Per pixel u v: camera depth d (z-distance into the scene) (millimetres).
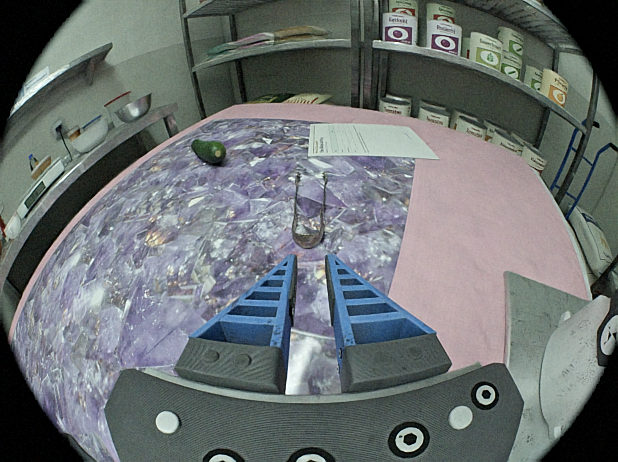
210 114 1463
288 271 95
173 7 631
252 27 1057
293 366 163
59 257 256
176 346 171
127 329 175
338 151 427
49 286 195
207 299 212
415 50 545
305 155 424
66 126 466
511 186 345
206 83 1283
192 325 189
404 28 525
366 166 383
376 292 76
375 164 388
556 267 188
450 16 474
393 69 986
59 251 270
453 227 269
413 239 259
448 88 901
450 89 898
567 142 548
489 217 279
